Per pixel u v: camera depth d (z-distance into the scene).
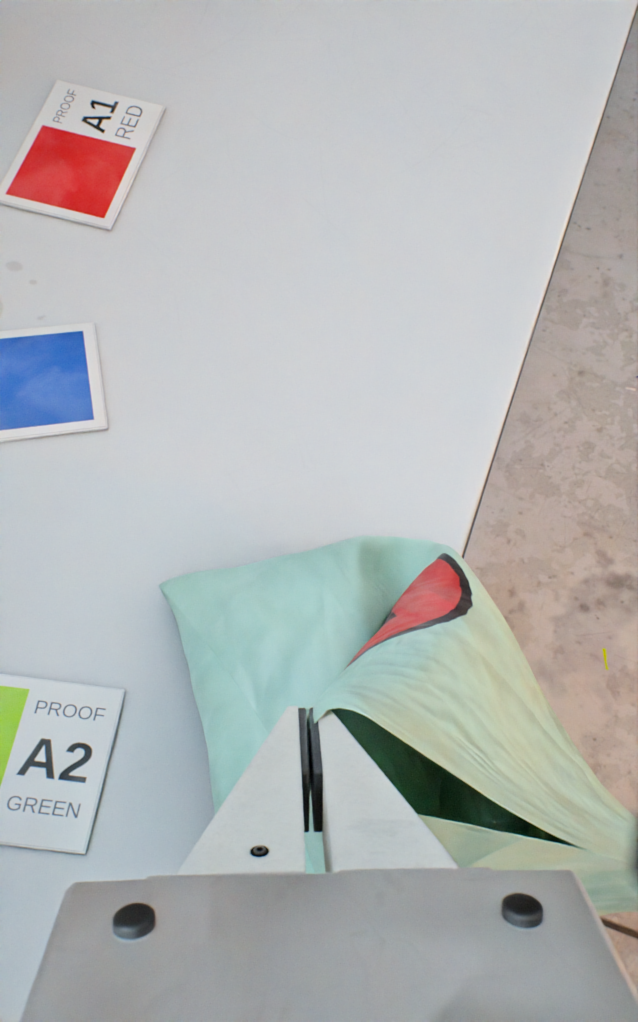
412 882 0.149
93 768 0.384
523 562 1.457
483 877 0.151
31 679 0.399
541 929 0.139
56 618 0.415
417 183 0.558
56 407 0.463
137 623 0.416
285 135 0.567
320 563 0.393
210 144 0.559
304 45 0.605
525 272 0.532
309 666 0.356
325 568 0.390
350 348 0.498
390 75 0.599
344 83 0.592
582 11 0.642
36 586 0.421
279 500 0.451
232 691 0.363
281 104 0.579
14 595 0.418
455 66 0.608
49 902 0.362
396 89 0.594
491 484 1.519
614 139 1.919
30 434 0.454
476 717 0.307
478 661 0.337
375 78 0.597
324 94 0.586
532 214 0.553
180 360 0.485
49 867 0.368
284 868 0.175
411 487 0.460
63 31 0.592
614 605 1.435
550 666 1.380
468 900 0.145
